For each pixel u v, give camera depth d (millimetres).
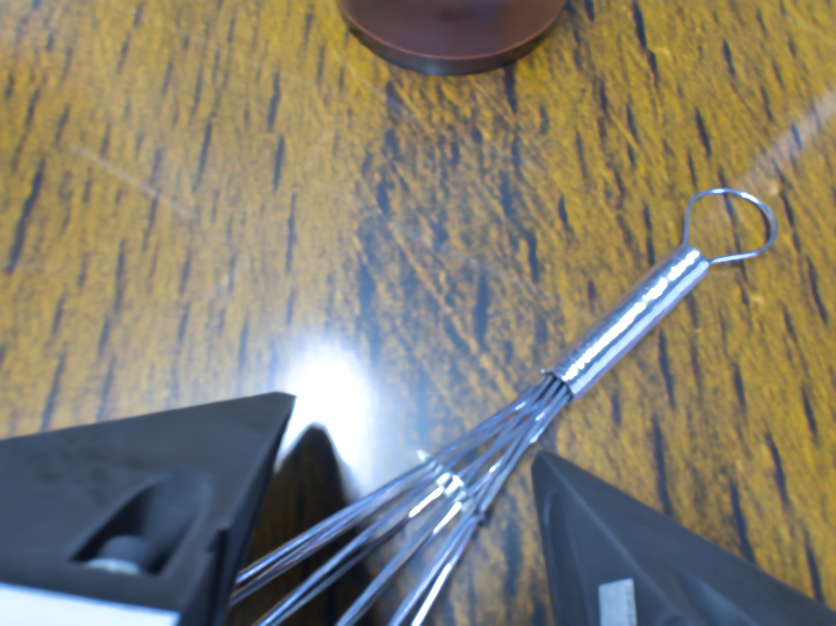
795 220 141
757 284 134
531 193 143
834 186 145
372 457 118
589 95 155
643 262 136
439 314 130
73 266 133
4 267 133
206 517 55
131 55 159
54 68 156
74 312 129
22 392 122
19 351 125
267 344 127
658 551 75
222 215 139
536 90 155
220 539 56
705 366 126
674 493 115
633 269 135
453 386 123
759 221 140
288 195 142
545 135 150
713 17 167
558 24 165
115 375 124
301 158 146
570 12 167
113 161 145
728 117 153
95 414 120
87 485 55
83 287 131
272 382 123
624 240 138
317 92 154
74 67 157
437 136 149
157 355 125
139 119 150
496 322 129
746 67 160
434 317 130
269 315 129
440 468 99
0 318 128
